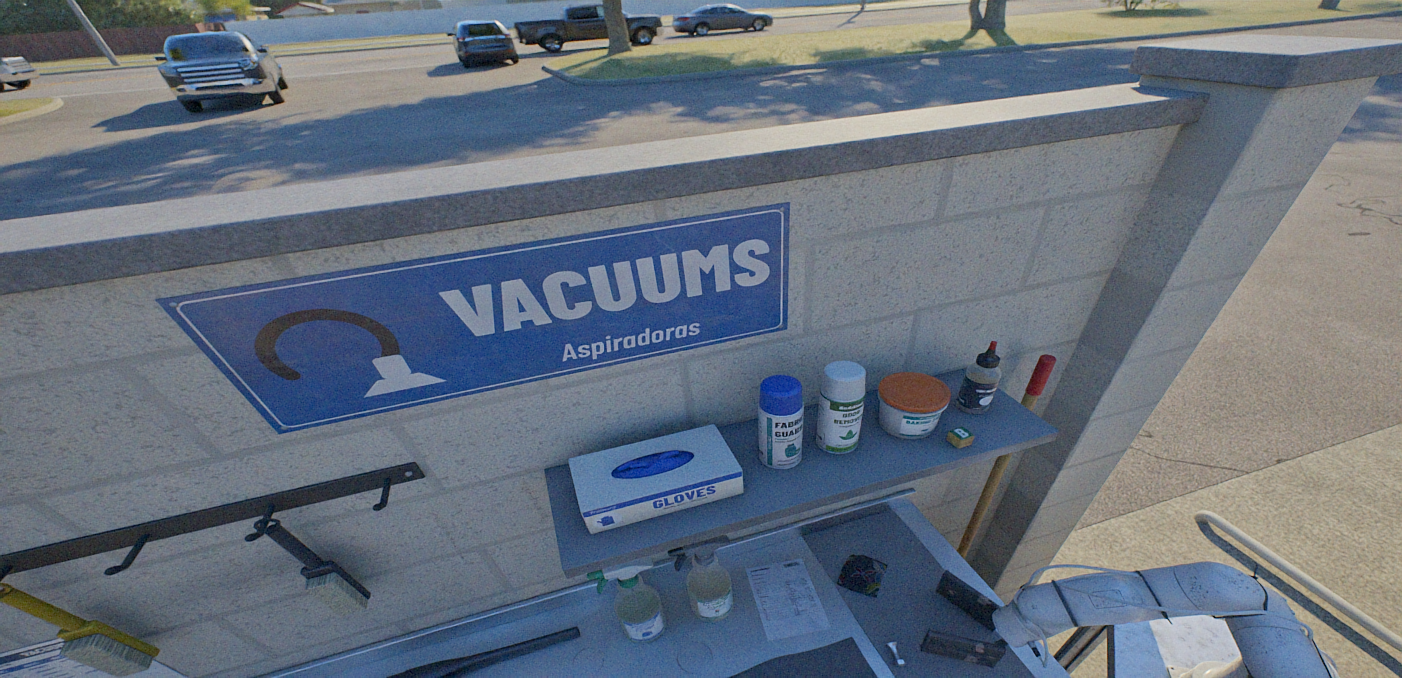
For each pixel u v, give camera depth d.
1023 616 0.963
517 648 1.118
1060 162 0.863
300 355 0.691
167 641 0.945
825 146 0.706
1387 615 1.881
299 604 0.985
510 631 1.181
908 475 0.902
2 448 0.657
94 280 0.559
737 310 0.855
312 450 0.788
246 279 0.619
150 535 0.790
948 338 1.056
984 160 0.818
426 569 1.029
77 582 0.811
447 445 0.856
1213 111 0.846
